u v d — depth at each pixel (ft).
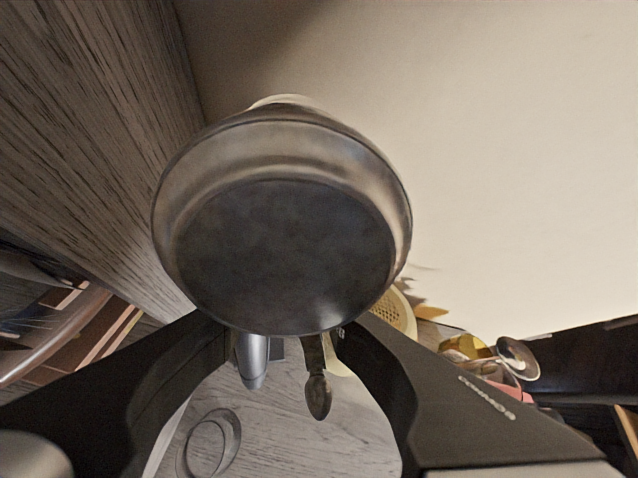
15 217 0.349
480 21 0.467
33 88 0.335
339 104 0.654
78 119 0.401
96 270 0.503
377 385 0.244
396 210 0.181
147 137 0.553
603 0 0.413
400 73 0.565
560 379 4.353
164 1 0.511
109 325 0.932
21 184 0.347
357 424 1.237
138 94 0.502
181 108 0.643
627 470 3.516
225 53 0.615
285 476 1.067
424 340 1.616
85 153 0.425
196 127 0.729
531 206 0.779
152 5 0.485
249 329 0.249
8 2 0.293
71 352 0.851
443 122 0.632
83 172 0.429
